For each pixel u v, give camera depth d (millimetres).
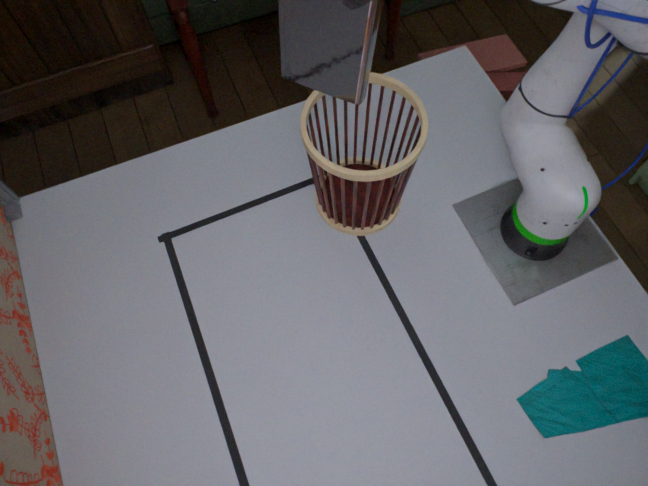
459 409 1116
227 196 1337
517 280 1231
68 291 1229
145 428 1100
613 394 1122
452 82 1496
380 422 1105
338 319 1200
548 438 1092
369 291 1228
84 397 1127
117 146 2311
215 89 2448
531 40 2577
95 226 1301
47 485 997
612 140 2325
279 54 2540
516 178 1360
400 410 1115
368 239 1286
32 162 2275
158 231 1295
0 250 1185
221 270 1251
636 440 1091
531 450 1082
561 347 1173
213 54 2539
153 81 2384
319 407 1118
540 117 1101
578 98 964
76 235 1290
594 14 588
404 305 1214
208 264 1257
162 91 2442
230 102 2415
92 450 1082
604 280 1241
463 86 1490
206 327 1192
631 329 1190
